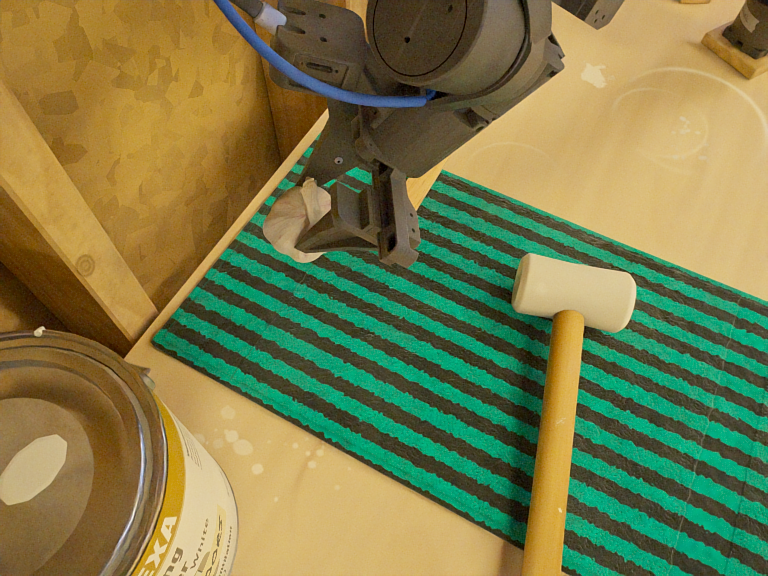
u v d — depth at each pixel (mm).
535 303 516
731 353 537
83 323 598
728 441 497
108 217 661
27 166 370
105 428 315
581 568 448
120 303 512
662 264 583
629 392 517
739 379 525
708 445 495
